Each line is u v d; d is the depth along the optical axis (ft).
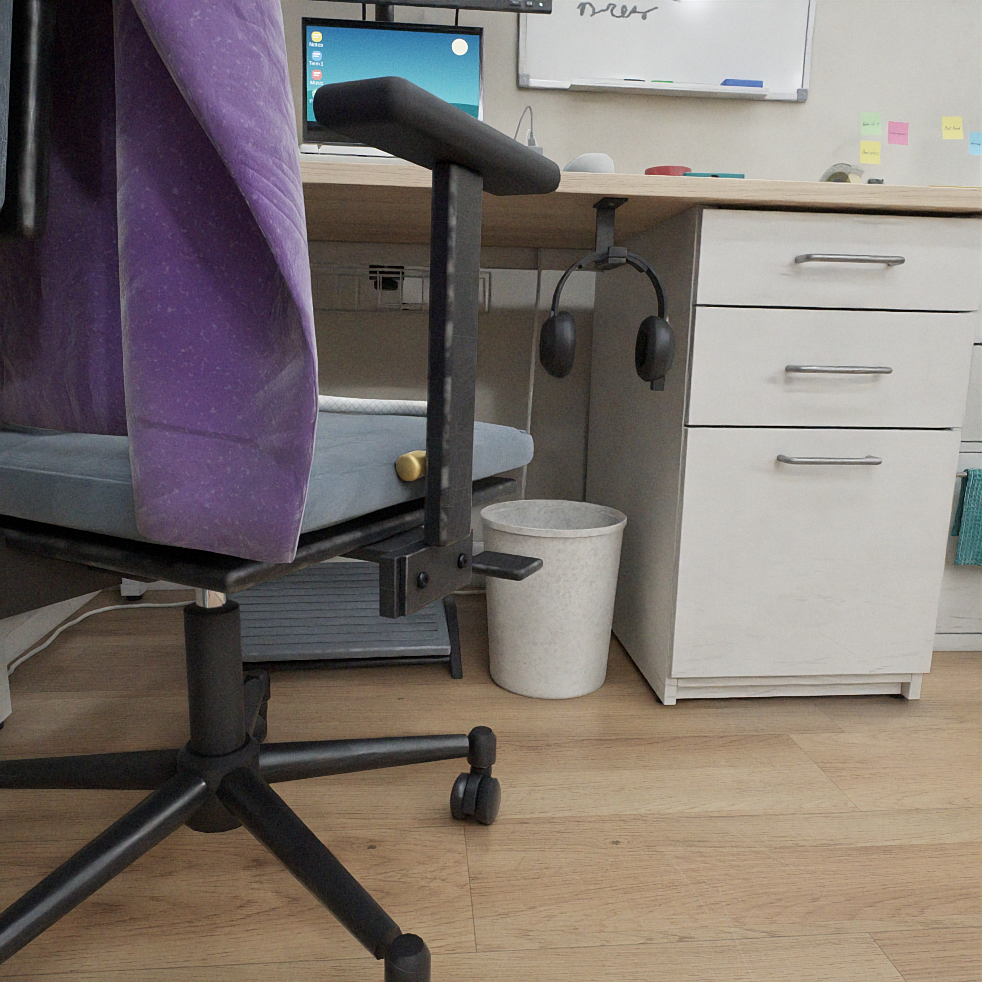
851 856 2.793
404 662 4.265
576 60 5.198
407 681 4.168
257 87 1.099
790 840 2.877
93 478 1.599
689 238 3.514
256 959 2.274
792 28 5.282
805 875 2.687
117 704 3.840
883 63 5.415
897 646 3.851
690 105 5.354
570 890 2.589
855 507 3.692
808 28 5.278
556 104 5.276
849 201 3.330
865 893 2.603
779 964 2.294
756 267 3.436
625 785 3.218
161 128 1.220
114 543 1.706
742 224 3.395
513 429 2.615
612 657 4.548
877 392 3.594
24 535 1.782
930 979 2.250
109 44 1.378
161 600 5.382
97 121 1.418
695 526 3.639
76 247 1.483
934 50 5.429
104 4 1.362
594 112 5.308
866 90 5.440
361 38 4.508
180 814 2.321
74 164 1.451
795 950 2.349
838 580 3.755
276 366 1.279
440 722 3.723
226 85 1.064
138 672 4.213
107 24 1.370
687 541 3.649
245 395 1.313
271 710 3.810
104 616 5.050
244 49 1.081
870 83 5.433
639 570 4.286
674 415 3.713
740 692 3.960
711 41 5.251
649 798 3.128
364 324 5.437
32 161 1.158
